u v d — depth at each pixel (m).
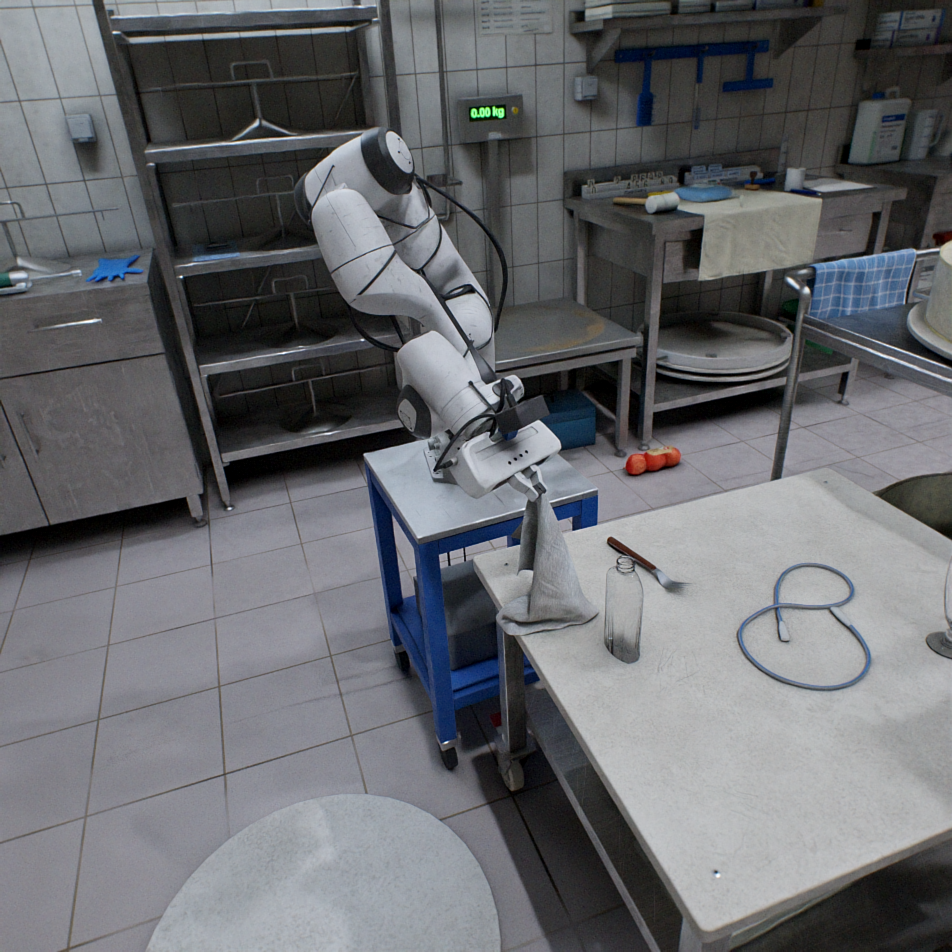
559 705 1.040
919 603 1.165
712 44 3.008
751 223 2.636
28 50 2.316
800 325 1.619
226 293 2.830
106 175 2.532
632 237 2.824
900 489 1.839
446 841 1.520
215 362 2.554
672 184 3.087
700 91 3.092
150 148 2.273
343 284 1.155
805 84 3.234
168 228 2.631
